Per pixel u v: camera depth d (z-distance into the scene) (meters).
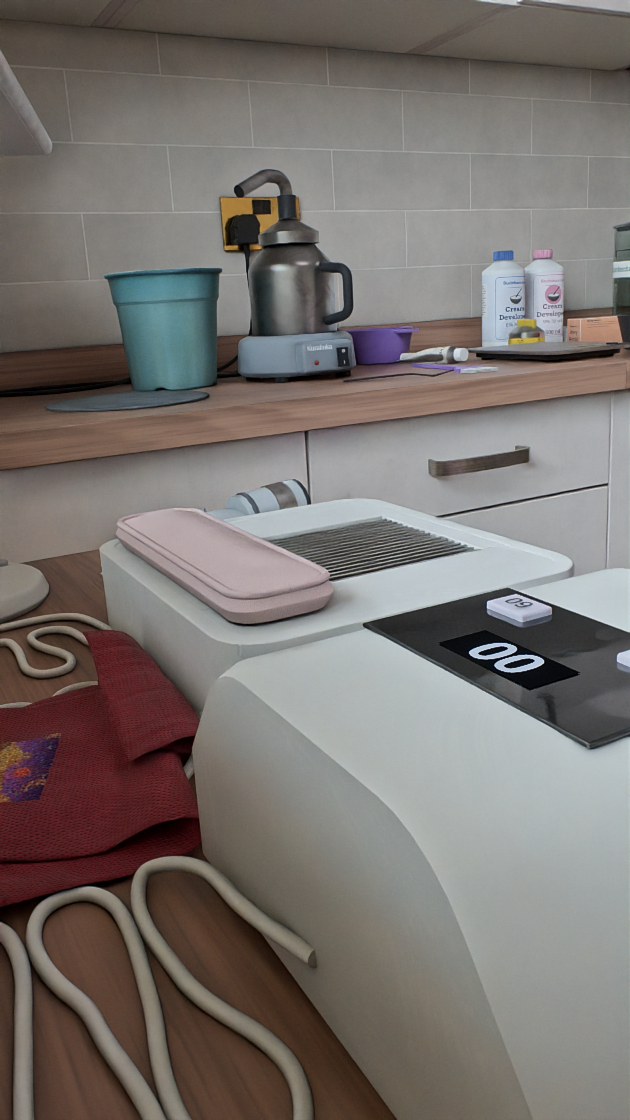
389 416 1.085
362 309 1.648
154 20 1.323
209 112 1.442
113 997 0.331
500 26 1.457
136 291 1.182
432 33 1.472
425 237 1.679
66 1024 0.320
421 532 0.676
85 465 0.953
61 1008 0.328
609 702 0.276
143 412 0.979
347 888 0.269
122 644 0.565
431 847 0.224
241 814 0.345
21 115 0.698
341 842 0.267
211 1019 0.318
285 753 0.294
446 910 0.219
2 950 0.360
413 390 1.094
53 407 1.057
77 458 0.918
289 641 0.471
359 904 0.263
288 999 0.325
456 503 1.200
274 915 0.332
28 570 0.828
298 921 0.310
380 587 0.546
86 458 0.923
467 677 0.300
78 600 0.800
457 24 1.432
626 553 1.376
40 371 1.392
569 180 1.809
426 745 0.259
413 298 1.695
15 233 1.344
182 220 1.458
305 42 1.479
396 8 1.335
